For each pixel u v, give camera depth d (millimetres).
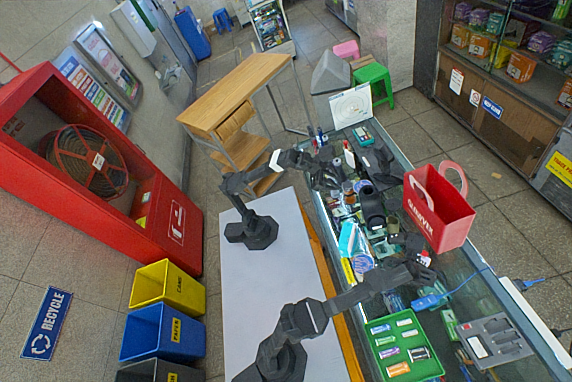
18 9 1758
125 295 1791
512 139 1918
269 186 2729
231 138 2703
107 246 1793
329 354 971
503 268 1692
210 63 5541
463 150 2315
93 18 2578
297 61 4328
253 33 5829
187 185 3234
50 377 1217
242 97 2086
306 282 1164
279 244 1324
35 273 1315
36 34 1840
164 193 2211
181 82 4345
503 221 1862
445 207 977
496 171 2102
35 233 1381
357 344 1691
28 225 1362
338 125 1496
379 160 1159
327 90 2411
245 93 2110
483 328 773
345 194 1164
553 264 1623
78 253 1573
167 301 1800
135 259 1965
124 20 2963
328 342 996
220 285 2262
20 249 1289
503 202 1940
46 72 1481
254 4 3728
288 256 1268
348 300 711
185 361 1907
